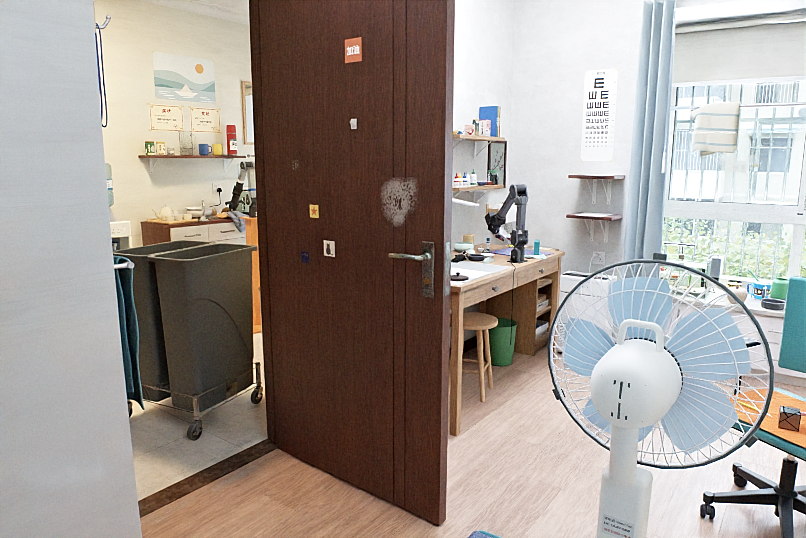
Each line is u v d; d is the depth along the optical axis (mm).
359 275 2125
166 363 2862
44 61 1159
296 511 2151
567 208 3998
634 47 3578
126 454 1406
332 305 2240
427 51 1798
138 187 4371
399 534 2020
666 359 844
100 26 1322
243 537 1995
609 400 817
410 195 1923
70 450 1292
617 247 3831
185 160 4672
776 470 2419
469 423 2889
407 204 1935
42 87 1162
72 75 1207
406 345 2030
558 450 2614
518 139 4140
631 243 3660
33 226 1180
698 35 3745
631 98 3636
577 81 3824
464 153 3681
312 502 2210
